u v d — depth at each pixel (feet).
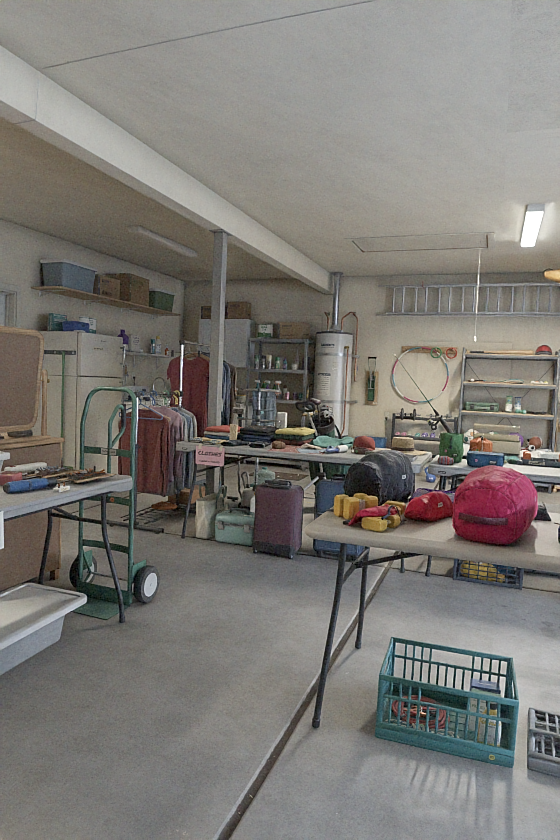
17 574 10.152
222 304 16.247
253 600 10.519
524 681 7.905
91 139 10.571
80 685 7.366
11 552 9.992
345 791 5.624
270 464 27.607
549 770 5.932
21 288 19.647
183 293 29.809
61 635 8.757
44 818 5.089
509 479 6.182
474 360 24.842
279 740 6.441
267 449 13.522
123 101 10.245
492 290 24.433
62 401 19.367
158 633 8.991
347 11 7.464
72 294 21.198
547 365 23.797
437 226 17.554
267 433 14.874
